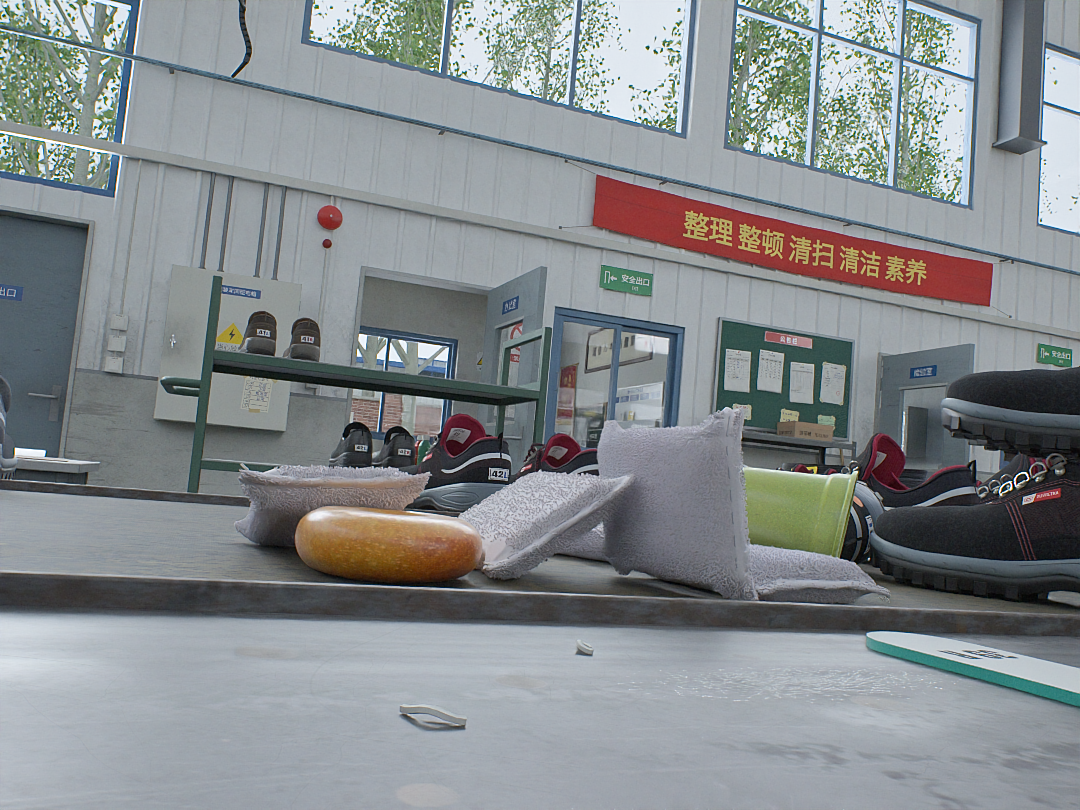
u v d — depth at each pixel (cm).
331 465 271.7
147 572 44.8
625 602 42.0
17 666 24.2
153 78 504.7
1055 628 51.8
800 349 651.3
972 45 737.2
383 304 866.6
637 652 34.5
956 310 702.9
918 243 699.9
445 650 31.6
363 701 23.7
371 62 550.1
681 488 54.2
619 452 60.0
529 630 37.4
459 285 561.4
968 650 39.4
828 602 58.0
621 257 605.7
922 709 28.8
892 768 21.8
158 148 503.9
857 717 26.9
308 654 28.9
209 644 29.1
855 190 680.0
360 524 47.6
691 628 42.0
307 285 530.0
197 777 17.1
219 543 62.8
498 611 39.7
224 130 517.2
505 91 582.9
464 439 143.0
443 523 49.6
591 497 57.4
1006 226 734.3
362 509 53.2
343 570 47.9
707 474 52.6
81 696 21.9
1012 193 738.5
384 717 22.4
